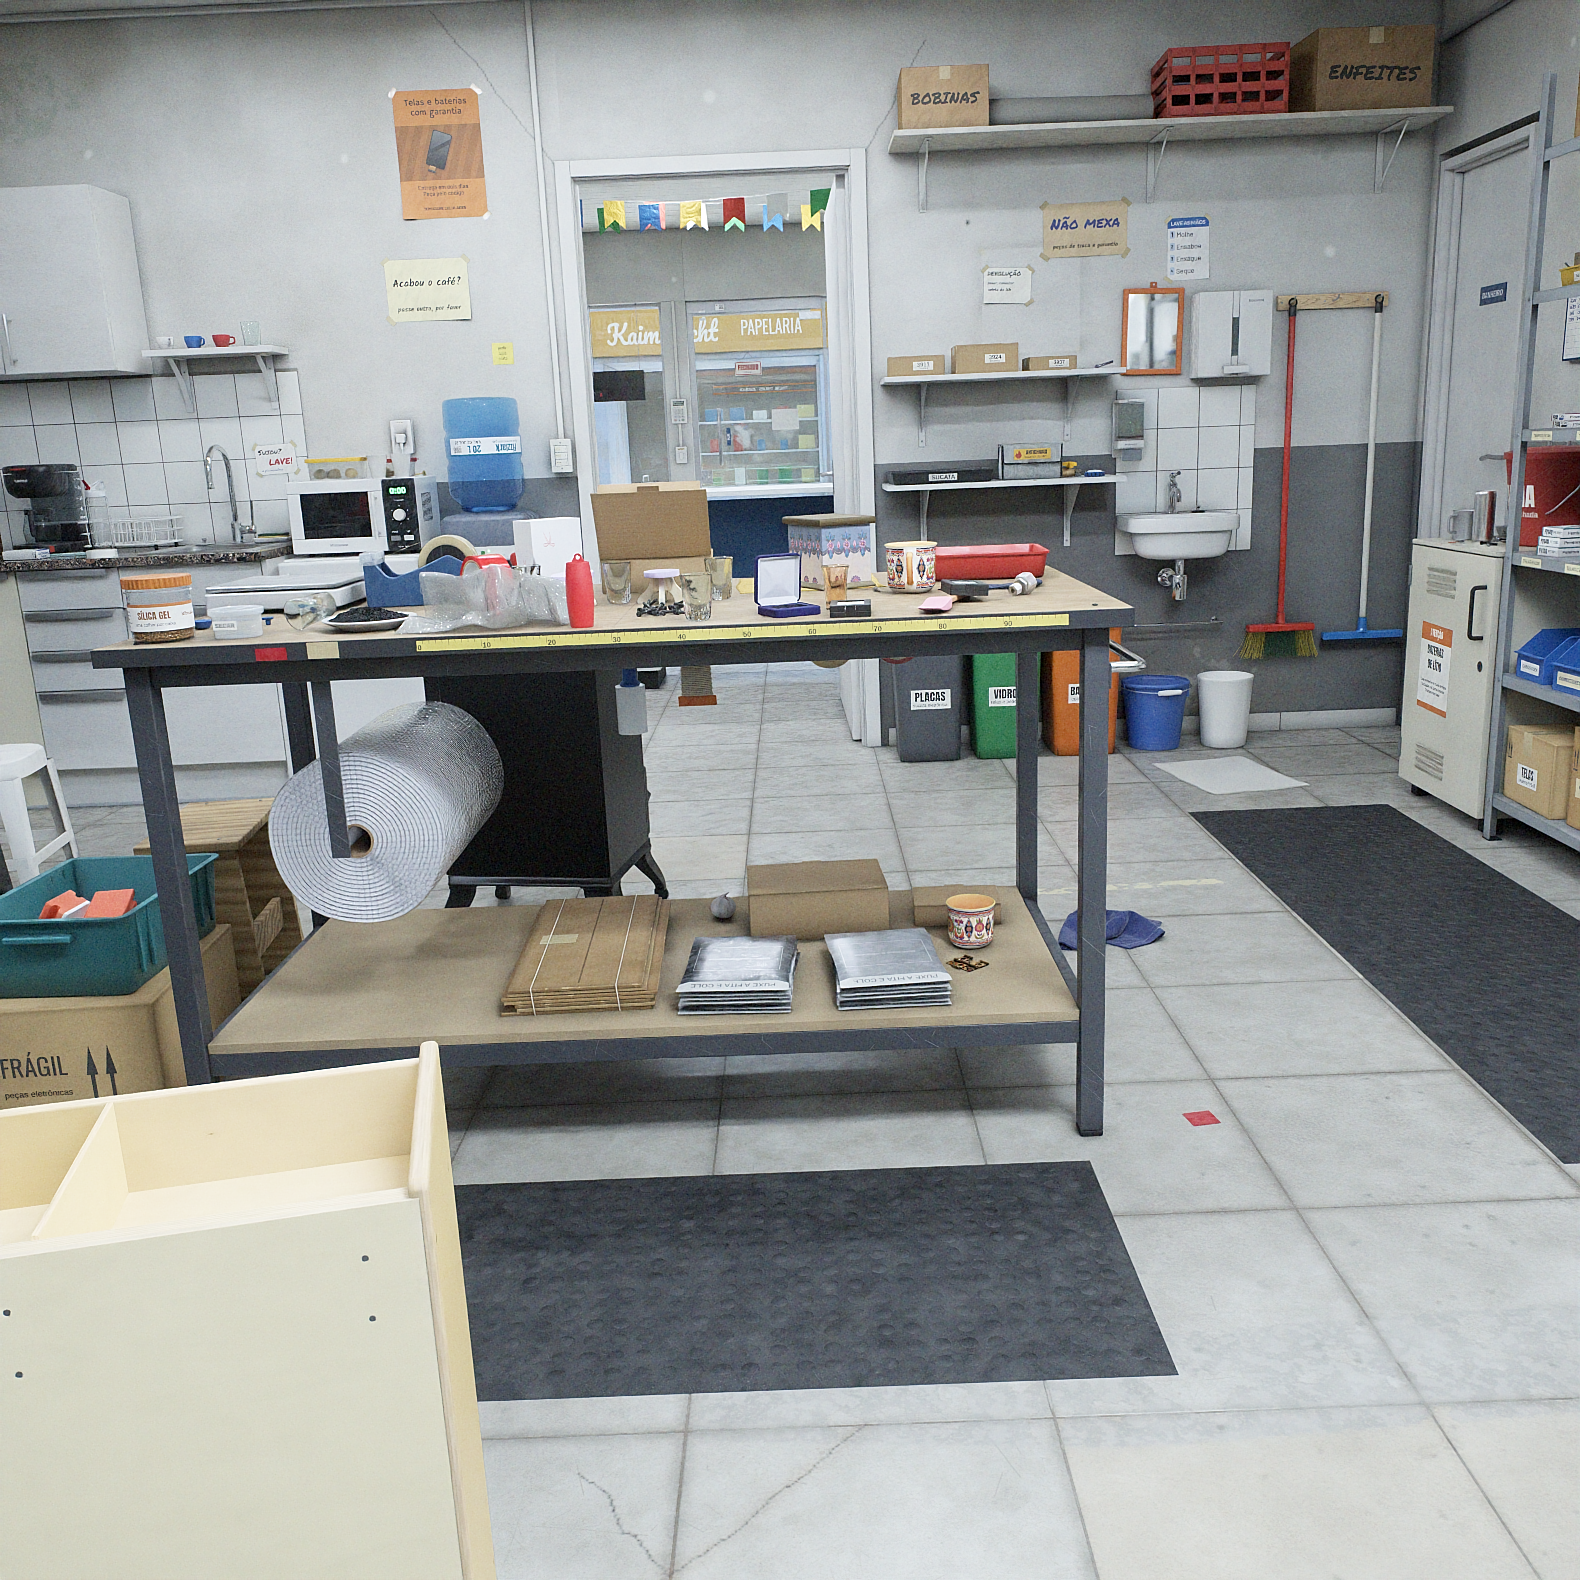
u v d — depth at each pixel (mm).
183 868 2301
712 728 5981
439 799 2388
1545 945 3161
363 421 5206
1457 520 4213
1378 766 4854
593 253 10294
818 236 10272
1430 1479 1595
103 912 2629
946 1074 2655
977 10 4885
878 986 2402
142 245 5057
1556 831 3609
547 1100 2618
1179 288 5092
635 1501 1612
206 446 5218
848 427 5318
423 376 5169
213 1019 2728
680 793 4886
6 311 4822
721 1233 2146
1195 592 5369
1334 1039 2735
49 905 2530
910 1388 1784
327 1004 2515
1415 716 4362
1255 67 4675
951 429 5221
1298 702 5472
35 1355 987
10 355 4815
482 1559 1224
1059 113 4783
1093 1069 2369
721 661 2210
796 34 4901
